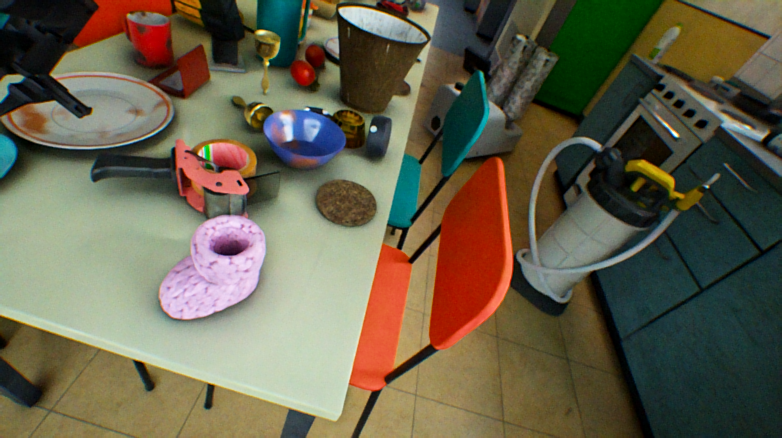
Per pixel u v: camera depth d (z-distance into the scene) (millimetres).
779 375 924
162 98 670
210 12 736
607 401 1370
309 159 608
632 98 1919
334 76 996
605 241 1359
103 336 374
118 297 408
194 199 537
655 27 2871
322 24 1279
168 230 491
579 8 3005
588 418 1295
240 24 796
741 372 1013
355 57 778
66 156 530
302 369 411
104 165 484
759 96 1820
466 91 1093
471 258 586
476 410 1200
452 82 3403
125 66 742
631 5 2922
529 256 1671
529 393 1301
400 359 1254
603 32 3089
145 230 480
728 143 1281
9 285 381
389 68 787
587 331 1605
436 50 3996
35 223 441
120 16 975
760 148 1261
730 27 2151
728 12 2201
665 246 1413
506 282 473
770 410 917
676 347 1231
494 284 481
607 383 1431
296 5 849
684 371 1175
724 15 2225
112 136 576
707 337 1140
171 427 928
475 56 2701
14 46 351
